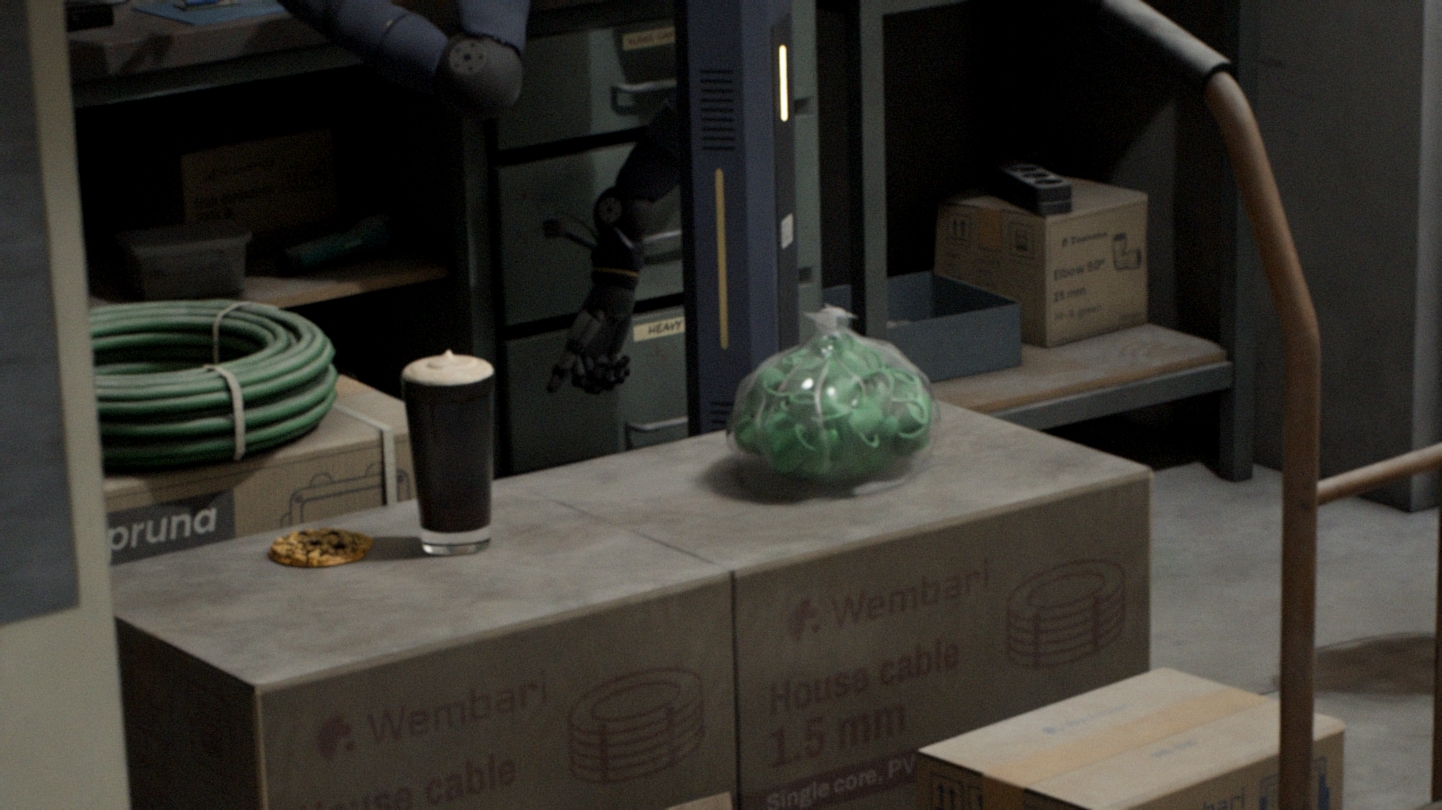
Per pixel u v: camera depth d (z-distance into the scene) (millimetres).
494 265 5391
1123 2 3102
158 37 4985
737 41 4888
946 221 6224
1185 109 6160
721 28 4888
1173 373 6022
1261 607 5590
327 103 5581
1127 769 3530
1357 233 5910
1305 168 5971
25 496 1735
